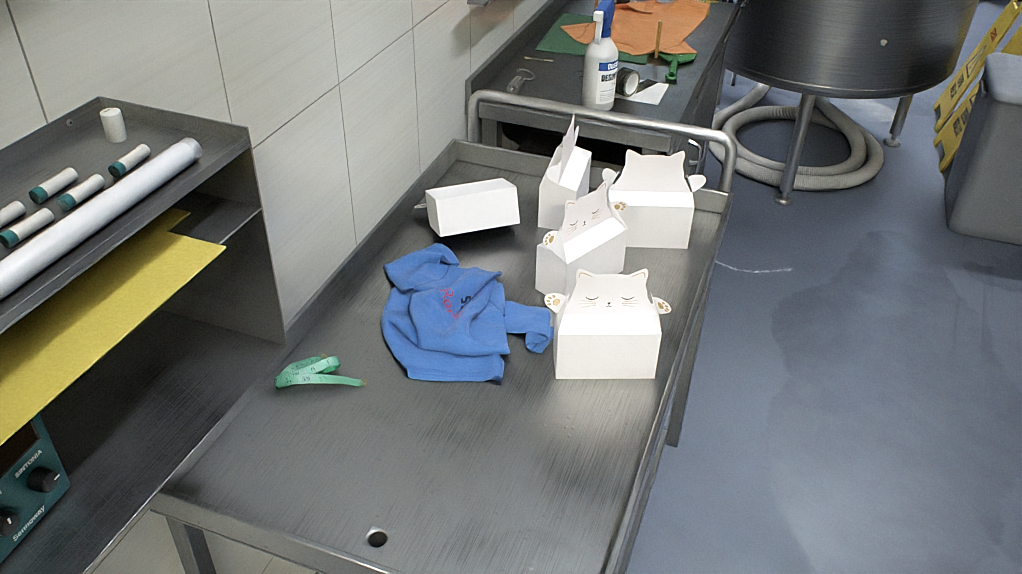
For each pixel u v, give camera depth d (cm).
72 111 93.5
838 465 225.7
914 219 324.6
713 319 273.9
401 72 167.7
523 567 109.1
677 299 152.6
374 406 131.1
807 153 365.6
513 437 126.4
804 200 334.3
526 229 169.6
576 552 111.0
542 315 146.3
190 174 86.9
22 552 84.3
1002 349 264.7
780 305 280.4
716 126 372.4
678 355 133.7
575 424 128.6
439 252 161.7
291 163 137.7
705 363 257.0
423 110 181.6
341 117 149.5
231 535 111.4
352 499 117.2
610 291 130.0
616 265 156.7
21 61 86.2
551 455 123.8
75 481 91.5
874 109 402.0
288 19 128.0
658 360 140.0
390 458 123.0
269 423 128.1
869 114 397.6
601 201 149.9
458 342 138.7
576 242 148.5
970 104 352.3
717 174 349.5
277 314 106.9
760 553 203.3
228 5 114.3
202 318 112.8
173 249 89.8
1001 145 292.6
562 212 166.7
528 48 228.7
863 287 289.2
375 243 161.1
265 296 105.7
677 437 210.4
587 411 130.8
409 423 128.4
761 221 321.4
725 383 250.1
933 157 364.8
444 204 159.9
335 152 150.3
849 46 289.3
